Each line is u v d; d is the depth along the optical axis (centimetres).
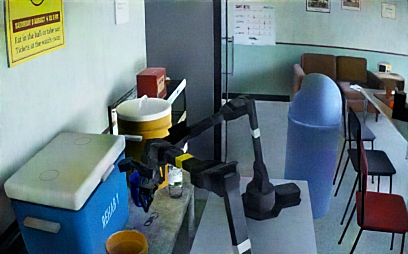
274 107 540.4
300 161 258.4
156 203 149.6
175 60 266.5
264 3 525.2
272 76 559.3
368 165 249.9
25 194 93.6
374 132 434.7
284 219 134.1
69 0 148.7
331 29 516.0
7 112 110.1
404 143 395.7
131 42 236.7
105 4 189.3
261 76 562.8
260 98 573.9
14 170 114.9
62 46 144.0
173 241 128.3
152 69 210.3
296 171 263.2
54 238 97.4
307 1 508.7
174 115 280.6
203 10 250.7
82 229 95.6
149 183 107.6
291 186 146.7
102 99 194.8
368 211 193.7
